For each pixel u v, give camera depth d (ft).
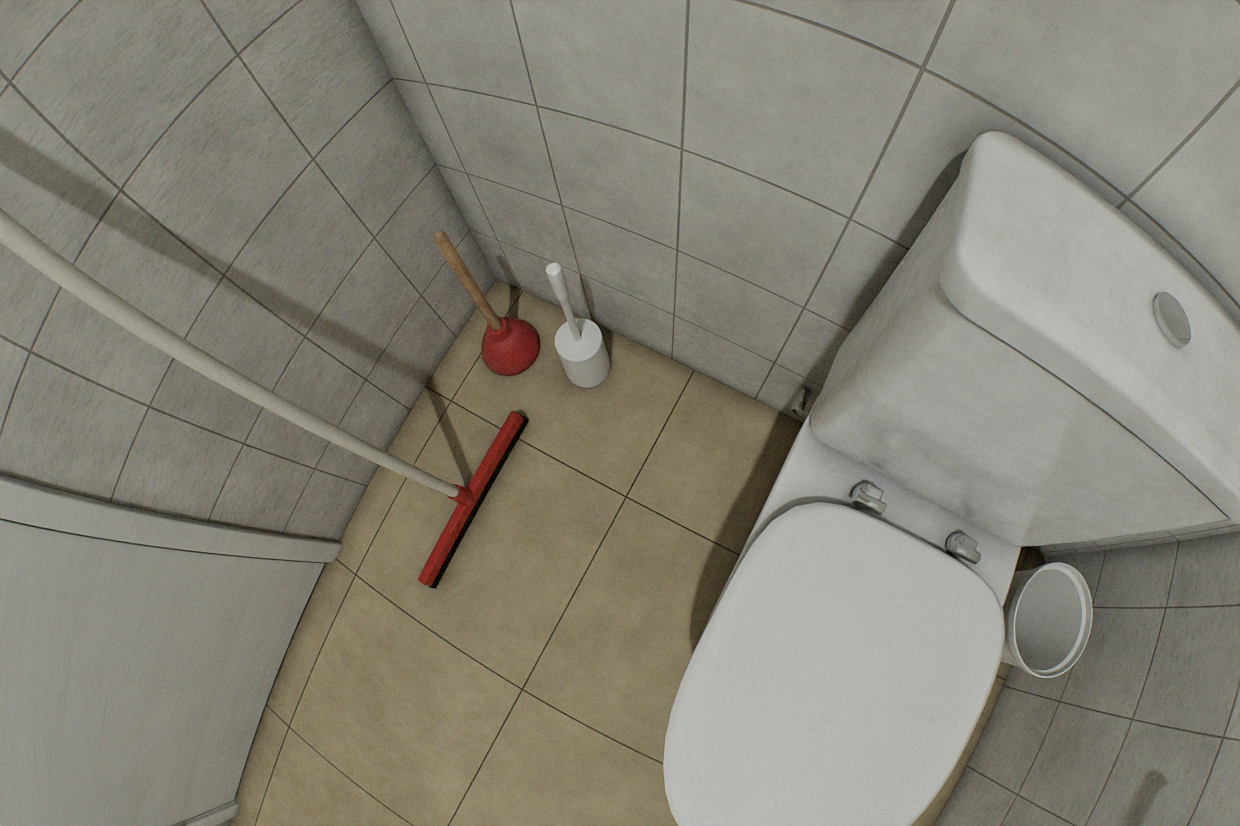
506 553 3.218
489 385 3.526
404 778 2.787
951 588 1.684
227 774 2.482
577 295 3.333
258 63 1.199
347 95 1.689
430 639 3.063
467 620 3.100
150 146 0.980
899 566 1.713
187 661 1.987
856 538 1.747
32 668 0.888
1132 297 0.781
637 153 1.781
